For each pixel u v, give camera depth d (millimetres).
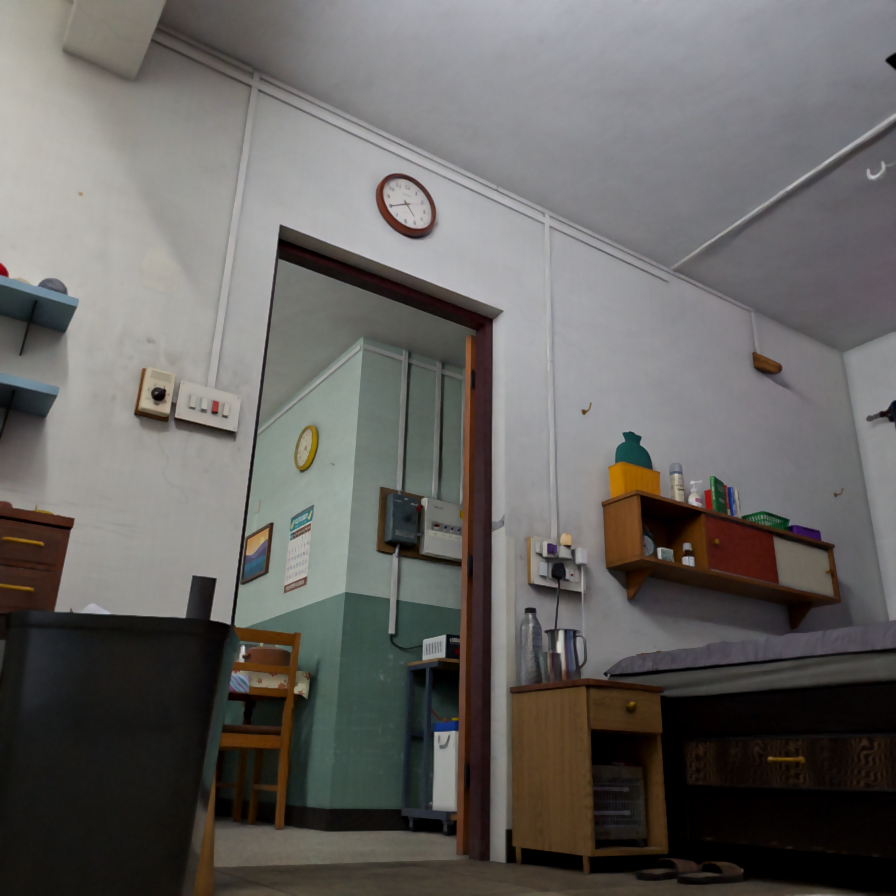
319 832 3828
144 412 2435
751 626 3709
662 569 3298
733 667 2583
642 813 2607
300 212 2996
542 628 3039
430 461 4908
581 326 3680
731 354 4281
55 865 1291
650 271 4080
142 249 2603
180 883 1340
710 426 3991
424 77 3085
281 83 3115
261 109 3039
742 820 2392
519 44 2935
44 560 1746
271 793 4536
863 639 2276
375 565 4487
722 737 2507
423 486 4825
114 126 2679
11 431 2227
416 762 4270
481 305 3401
